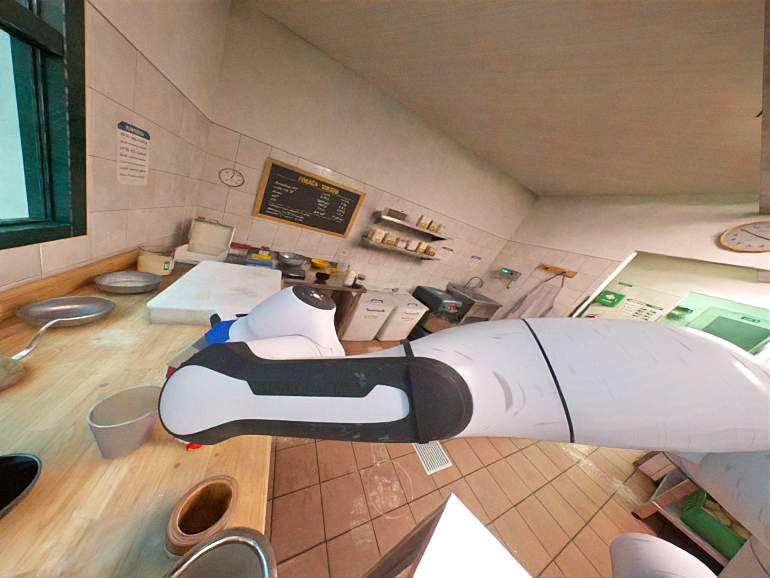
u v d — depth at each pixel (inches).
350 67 60.41
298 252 82.92
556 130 60.82
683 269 153.25
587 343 5.30
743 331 256.60
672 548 9.58
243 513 14.32
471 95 57.21
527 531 41.82
